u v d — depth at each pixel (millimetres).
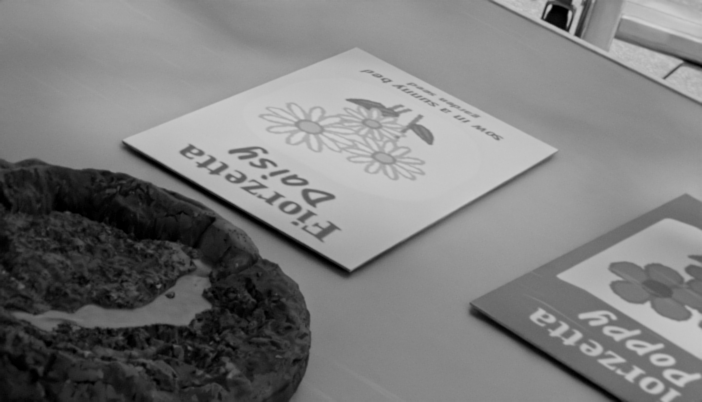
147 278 387
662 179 526
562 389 414
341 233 445
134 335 367
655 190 519
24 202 401
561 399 410
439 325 424
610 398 416
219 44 529
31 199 402
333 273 432
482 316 433
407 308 427
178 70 507
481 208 481
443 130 506
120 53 507
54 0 526
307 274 429
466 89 546
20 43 496
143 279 387
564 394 412
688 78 2566
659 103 576
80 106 473
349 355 403
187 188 450
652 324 442
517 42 590
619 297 450
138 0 541
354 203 457
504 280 451
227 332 377
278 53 534
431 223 463
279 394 370
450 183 482
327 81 516
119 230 400
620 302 448
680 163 540
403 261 446
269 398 367
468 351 417
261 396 364
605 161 527
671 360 430
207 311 383
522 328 428
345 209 453
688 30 1865
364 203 458
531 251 468
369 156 481
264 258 400
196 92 498
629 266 465
